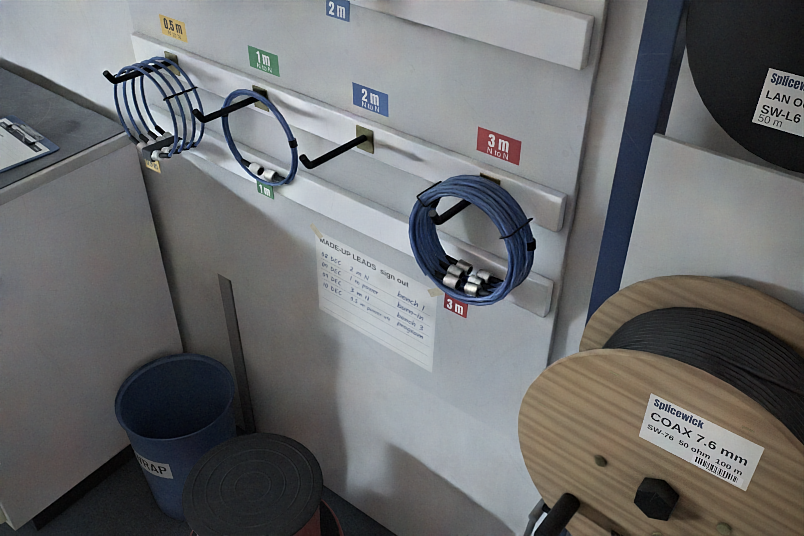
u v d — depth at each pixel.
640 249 1.019
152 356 2.131
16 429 1.862
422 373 1.594
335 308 1.671
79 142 1.743
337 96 1.349
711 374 0.860
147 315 2.058
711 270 0.970
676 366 0.820
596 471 0.975
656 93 0.907
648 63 0.895
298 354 1.902
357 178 1.422
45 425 1.927
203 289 2.040
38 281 1.753
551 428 0.988
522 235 1.164
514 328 1.361
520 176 1.189
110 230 1.857
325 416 1.971
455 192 1.168
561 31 1.007
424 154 1.267
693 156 0.911
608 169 1.109
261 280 1.803
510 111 1.141
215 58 1.506
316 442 2.070
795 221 0.874
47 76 1.995
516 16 1.037
